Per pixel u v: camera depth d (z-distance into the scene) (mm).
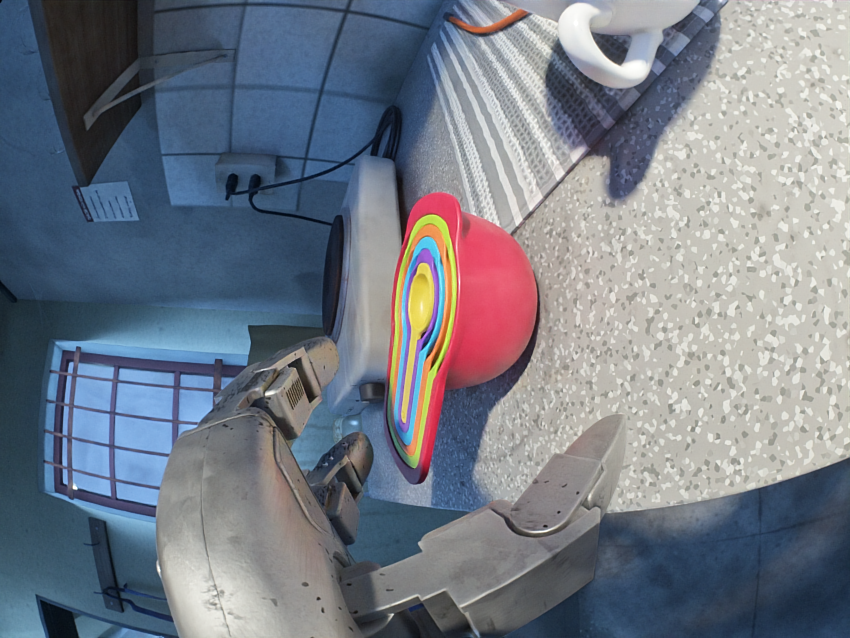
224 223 683
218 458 65
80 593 378
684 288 104
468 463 240
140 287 813
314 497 92
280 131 507
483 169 235
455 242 148
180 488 55
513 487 190
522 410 191
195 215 634
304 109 478
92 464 1692
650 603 730
